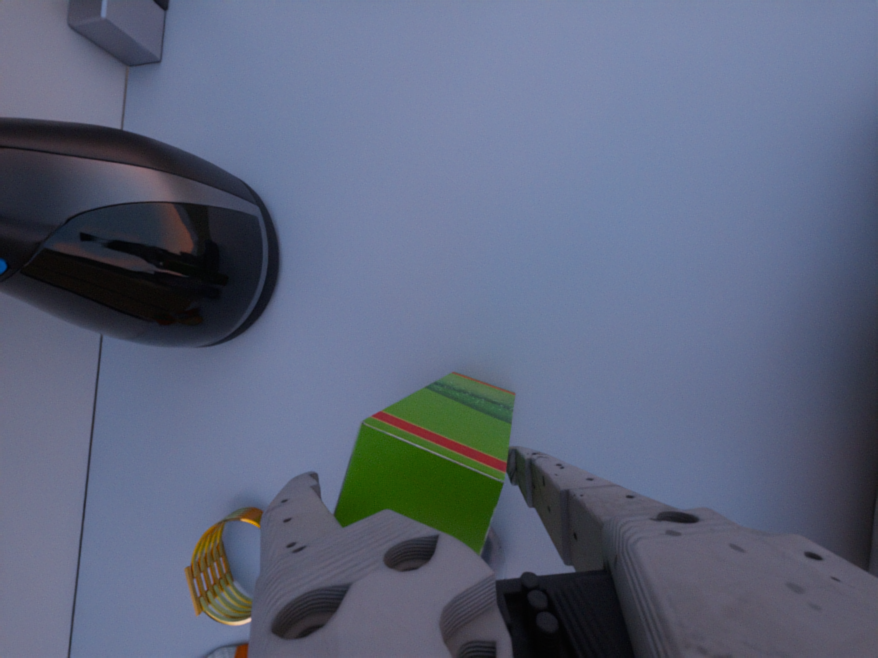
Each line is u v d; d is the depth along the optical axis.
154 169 0.157
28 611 0.233
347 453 0.199
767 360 0.146
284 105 0.217
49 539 0.240
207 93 0.234
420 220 0.190
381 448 0.076
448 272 0.185
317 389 0.205
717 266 0.151
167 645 0.232
